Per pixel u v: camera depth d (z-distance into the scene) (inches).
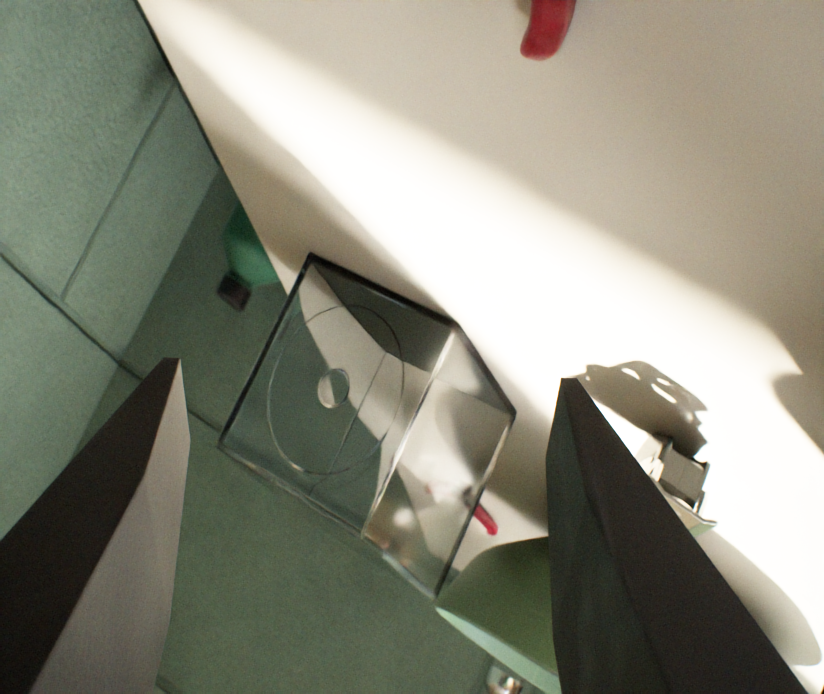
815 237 8.68
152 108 48.65
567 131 9.56
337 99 11.94
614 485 3.50
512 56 9.04
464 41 9.28
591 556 3.43
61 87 41.81
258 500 53.01
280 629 51.52
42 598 2.96
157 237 53.83
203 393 54.48
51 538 3.16
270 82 12.66
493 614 21.54
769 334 10.64
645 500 3.44
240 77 13.09
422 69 10.17
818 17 6.59
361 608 51.40
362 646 51.00
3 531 50.91
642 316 12.11
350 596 51.57
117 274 51.53
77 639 3.00
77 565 3.07
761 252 9.38
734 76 7.55
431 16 9.25
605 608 3.31
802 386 11.21
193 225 56.57
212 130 15.50
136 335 55.49
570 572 3.68
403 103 11.04
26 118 40.55
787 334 10.41
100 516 3.24
